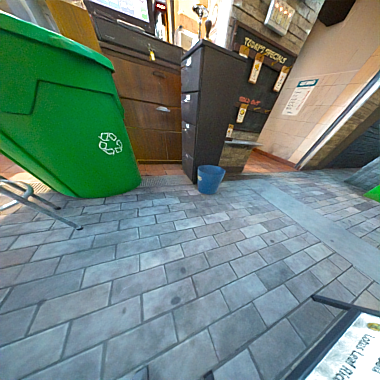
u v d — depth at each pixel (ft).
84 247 1.905
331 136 5.843
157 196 3.245
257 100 3.321
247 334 1.396
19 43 1.136
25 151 1.779
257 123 3.879
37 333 1.193
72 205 2.562
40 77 1.315
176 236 2.324
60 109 1.571
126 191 3.131
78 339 1.196
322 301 1.656
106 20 2.199
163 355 1.194
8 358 1.059
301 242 2.676
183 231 2.445
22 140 1.662
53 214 1.723
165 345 1.247
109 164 2.416
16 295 1.377
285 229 2.940
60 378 1.022
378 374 0.811
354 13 4.510
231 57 1.911
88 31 2.223
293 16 2.359
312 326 1.543
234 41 2.310
